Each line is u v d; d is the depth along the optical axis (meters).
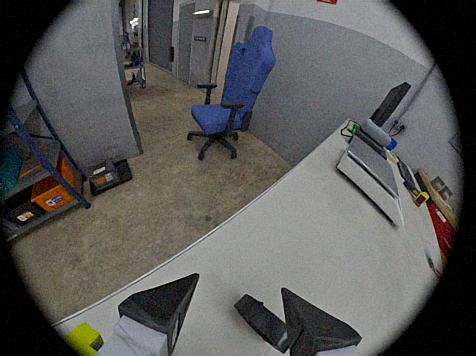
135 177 1.223
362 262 0.194
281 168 1.734
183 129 1.880
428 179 0.597
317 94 1.211
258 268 0.174
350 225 0.250
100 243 0.775
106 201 0.994
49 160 0.574
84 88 0.671
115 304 0.106
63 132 0.718
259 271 0.171
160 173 1.319
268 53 0.947
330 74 1.024
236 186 1.405
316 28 0.882
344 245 0.215
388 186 0.258
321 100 1.208
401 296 0.140
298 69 1.228
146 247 0.864
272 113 1.730
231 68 1.289
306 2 0.787
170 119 2.003
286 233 0.217
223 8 1.743
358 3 0.515
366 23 0.573
